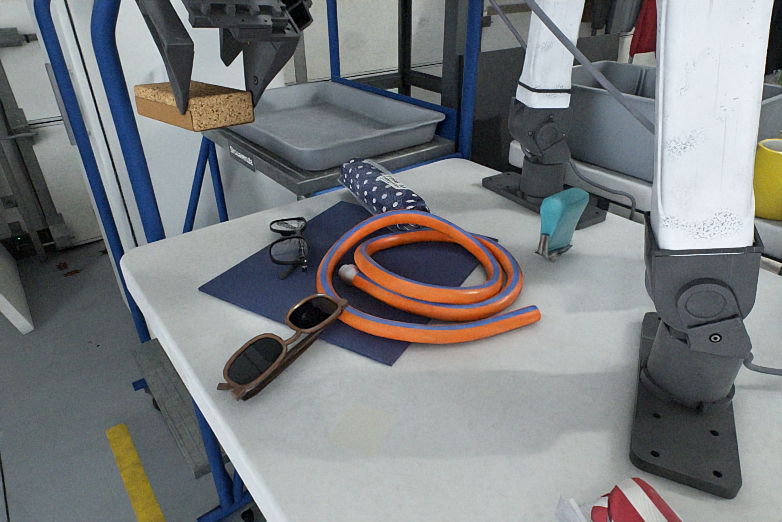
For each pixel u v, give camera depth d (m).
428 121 0.958
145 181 0.666
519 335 0.508
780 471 0.373
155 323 0.540
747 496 0.355
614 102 0.855
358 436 0.402
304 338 0.479
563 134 0.704
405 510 0.348
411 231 0.657
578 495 0.357
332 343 0.499
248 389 0.447
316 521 0.341
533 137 0.700
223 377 0.428
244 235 0.696
